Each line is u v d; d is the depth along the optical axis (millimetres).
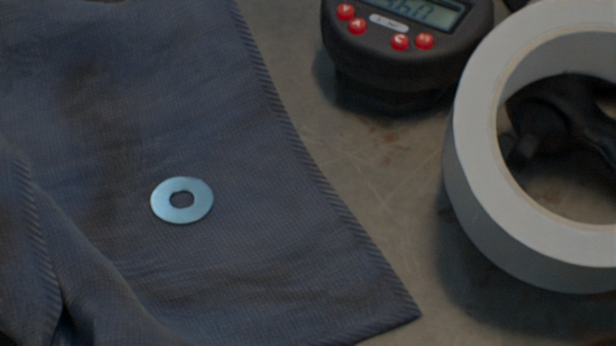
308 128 670
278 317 599
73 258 581
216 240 626
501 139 663
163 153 658
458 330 596
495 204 567
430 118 673
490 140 573
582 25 586
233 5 710
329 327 595
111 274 579
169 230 630
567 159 655
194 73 687
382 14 664
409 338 594
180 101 680
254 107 675
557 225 565
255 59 695
